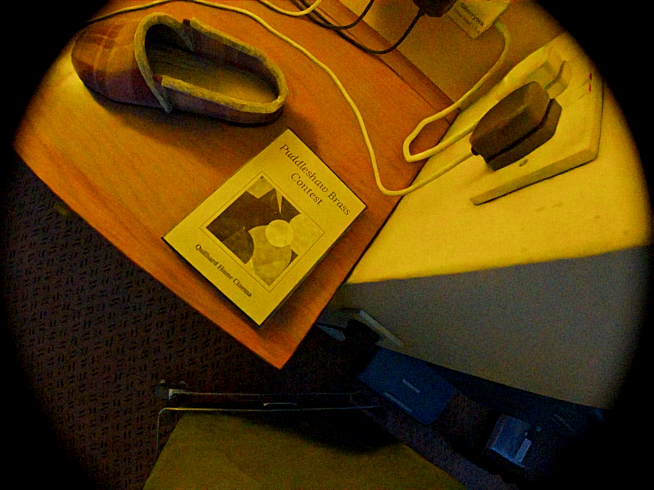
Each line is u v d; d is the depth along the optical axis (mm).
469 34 318
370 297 332
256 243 302
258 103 292
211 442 437
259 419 550
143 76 251
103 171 279
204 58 311
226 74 317
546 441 1074
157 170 296
